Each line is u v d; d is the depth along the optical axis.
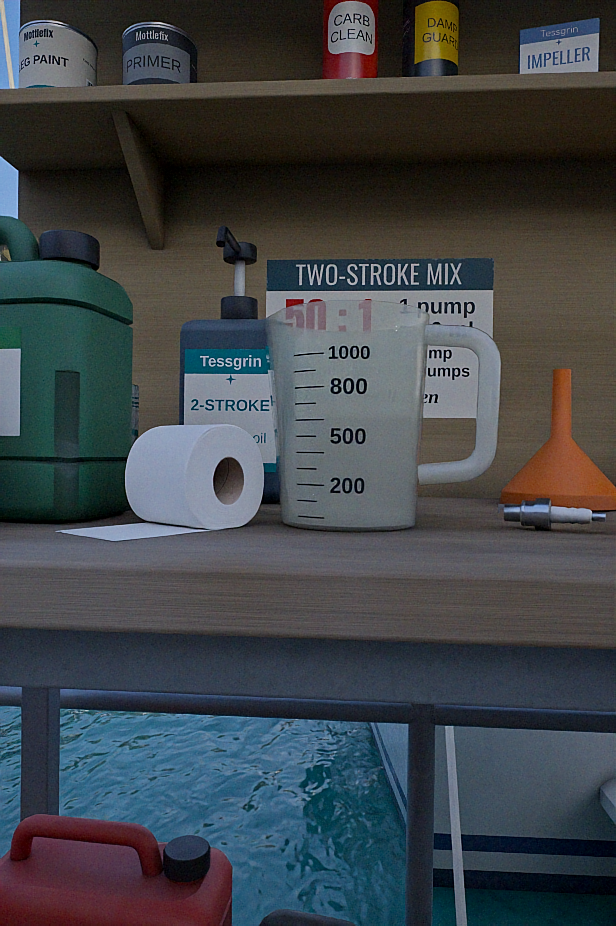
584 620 0.310
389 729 2.672
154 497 0.473
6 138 0.826
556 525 0.536
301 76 0.892
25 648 0.362
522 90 0.702
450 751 1.554
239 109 0.748
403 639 0.317
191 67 0.809
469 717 1.004
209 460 0.465
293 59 0.893
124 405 0.556
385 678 0.347
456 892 1.343
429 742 1.011
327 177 0.891
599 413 0.866
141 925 0.704
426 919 1.013
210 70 0.901
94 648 0.359
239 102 0.733
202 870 0.752
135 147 0.789
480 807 2.182
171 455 0.463
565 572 0.317
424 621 0.315
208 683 0.354
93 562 0.330
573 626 0.310
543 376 0.871
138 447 0.492
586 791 2.146
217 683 0.354
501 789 2.161
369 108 0.742
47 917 0.719
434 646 0.345
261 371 0.708
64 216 0.919
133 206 0.911
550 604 0.311
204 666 0.354
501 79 0.701
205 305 0.905
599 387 0.866
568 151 0.839
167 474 0.461
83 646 0.359
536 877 2.235
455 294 0.878
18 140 0.831
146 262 0.910
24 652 0.362
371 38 0.767
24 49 0.789
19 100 0.741
